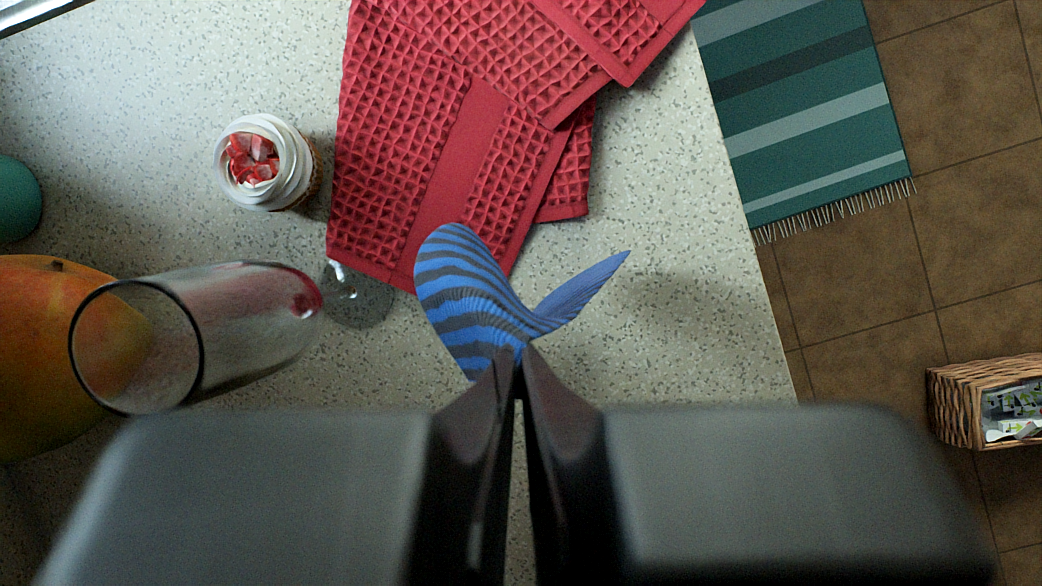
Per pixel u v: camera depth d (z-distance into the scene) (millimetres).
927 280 1247
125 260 425
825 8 1197
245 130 359
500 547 97
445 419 87
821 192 1239
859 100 1212
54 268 364
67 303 341
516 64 366
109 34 407
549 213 390
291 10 394
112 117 413
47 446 370
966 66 1191
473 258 187
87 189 421
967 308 1246
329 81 397
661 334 398
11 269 343
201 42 402
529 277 401
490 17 368
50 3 403
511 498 421
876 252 1249
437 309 180
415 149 389
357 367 420
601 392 406
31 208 415
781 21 1207
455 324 172
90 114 415
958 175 1216
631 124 384
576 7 361
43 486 453
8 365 323
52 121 418
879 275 1254
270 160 361
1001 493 1286
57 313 336
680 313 395
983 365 1211
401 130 389
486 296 163
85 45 409
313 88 399
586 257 396
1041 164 1200
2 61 416
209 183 413
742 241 386
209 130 408
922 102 1206
